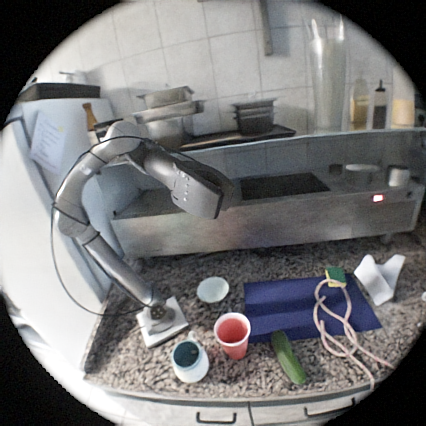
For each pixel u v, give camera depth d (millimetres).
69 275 658
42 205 531
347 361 482
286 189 977
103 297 736
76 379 1200
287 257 892
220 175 410
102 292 735
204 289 767
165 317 654
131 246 826
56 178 582
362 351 494
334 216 710
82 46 783
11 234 593
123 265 534
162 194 929
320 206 696
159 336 625
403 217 695
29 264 653
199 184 367
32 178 498
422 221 773
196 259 975
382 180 728
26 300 774
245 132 733
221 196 369
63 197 398
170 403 560
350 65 776
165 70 837
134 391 504
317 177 849
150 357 580
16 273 690
